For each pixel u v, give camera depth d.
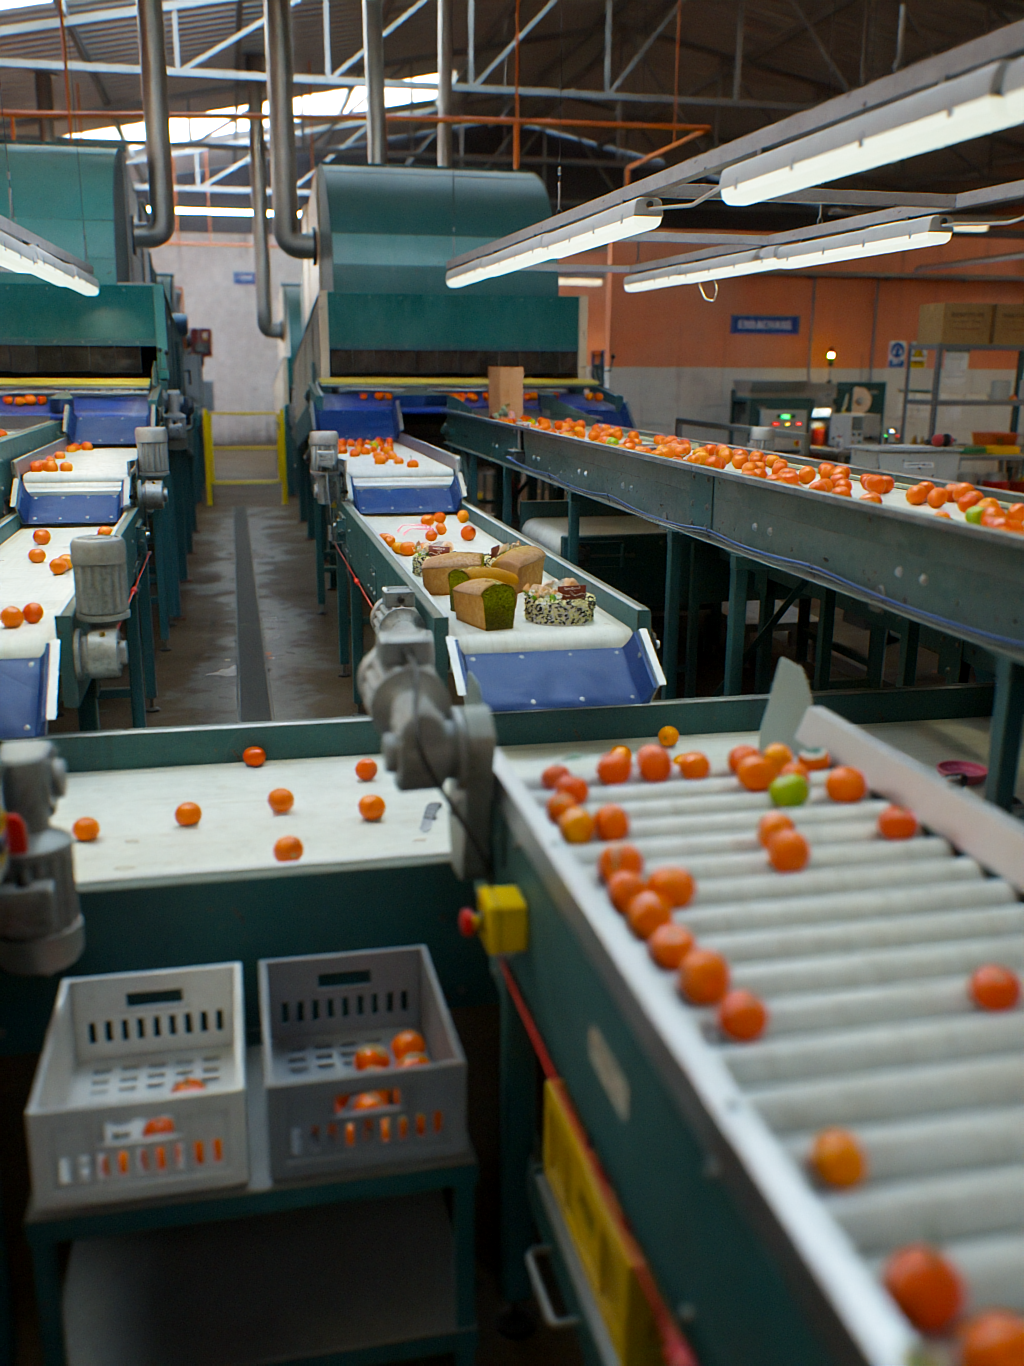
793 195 4.050
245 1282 2.055
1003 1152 1.076
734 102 13.432
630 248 12.642
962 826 1.711
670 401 13.148
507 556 3.856
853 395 13.043
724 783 1.978
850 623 7.896
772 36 16.814
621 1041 1.306
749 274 12.920
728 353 13.152
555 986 1.587
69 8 12.027
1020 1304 0.914
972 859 1.672
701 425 8.440
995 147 19.715
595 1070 1.415
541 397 8.203
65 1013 2.021
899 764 1.889
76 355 9.896
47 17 12.174
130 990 2.105
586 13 16.691
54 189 7.351
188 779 2.963
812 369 13.404
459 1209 1.902
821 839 1.766
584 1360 2.050
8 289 7.205
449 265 7.282
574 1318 1.613
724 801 1.898
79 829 2.556
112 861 2.474
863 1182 1.049
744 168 3.061
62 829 1.955
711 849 1.729
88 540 2.993
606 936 1.351
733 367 13.204
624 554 5.348
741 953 1.423
